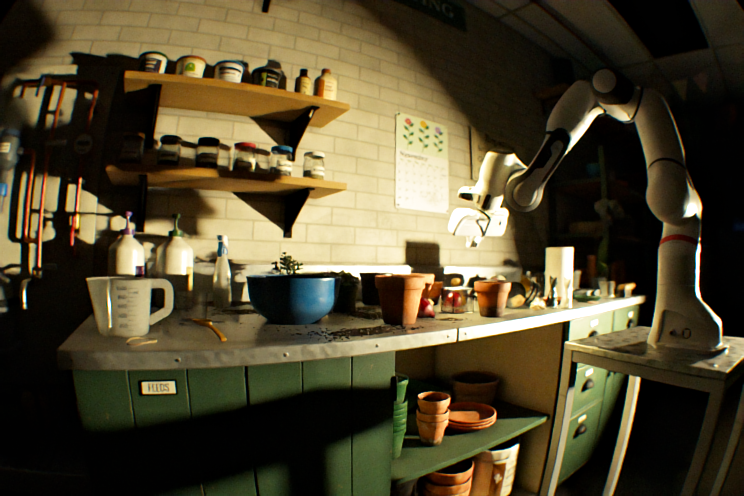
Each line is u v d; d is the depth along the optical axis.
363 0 1.641
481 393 1.403
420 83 1.825
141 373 0.561
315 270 1.506
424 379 1.811
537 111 2.394
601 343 0.784
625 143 3.038
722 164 4.263
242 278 1.349
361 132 1.641
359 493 0.795
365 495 0.804
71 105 0.967
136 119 1.133
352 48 1.612
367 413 0.808
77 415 0.481
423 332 0.861
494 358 1.536
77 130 0.992
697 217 0.676
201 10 1.225
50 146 0.898
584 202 2.724
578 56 2.525
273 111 1.328
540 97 2.387
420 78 1.825
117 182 1.061
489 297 1.080
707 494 0.994
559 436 0.807
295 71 1.467
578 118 0.888
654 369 0.591
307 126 1.357
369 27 1.661
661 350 0.653
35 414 0.762
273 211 1.435
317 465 0.740
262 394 0.683
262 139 1.404
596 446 1.509
